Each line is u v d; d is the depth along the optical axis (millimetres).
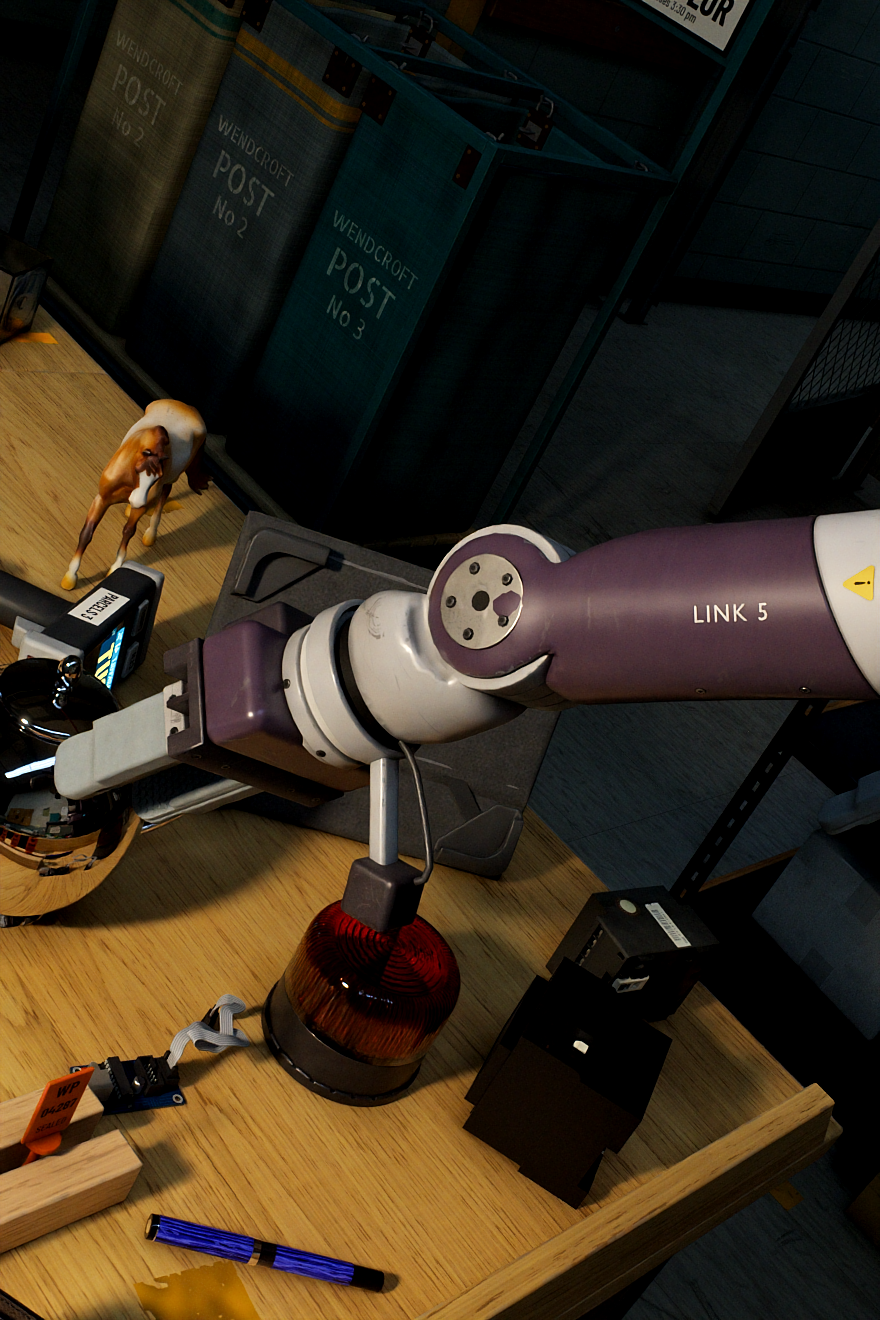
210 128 3167
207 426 3268
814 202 6247
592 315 5484
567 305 3109
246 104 3100
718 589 562
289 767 691
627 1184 971
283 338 3092
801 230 6319
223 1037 876
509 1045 919
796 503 4805
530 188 2806
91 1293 765
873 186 6454
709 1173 902
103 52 3365
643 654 581
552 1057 904
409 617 635
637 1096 913
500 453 3289
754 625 554
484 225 2798
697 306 6152
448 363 2986
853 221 6531
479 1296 767
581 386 4847
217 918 1009
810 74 5681
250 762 683
